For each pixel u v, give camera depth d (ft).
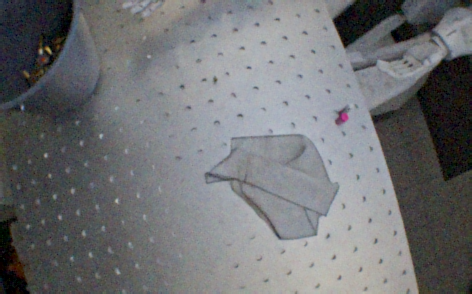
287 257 2.496
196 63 2.674
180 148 2.593
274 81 2.657
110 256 2.492
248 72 2.665
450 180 5.151
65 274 2.469
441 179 5.153
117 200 2.583
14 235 4.076
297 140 2.590
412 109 5.295
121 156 2.586
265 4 2.740
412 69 2.349
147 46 2.694
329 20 2.725
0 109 1.717
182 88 2.690
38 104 2.002
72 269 2.475
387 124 5.262
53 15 2.392
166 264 2.488
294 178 2.492
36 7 2.244
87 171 2.571
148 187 2.558
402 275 2.471
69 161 2.580
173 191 2.555
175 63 2.675
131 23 2.721
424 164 5.184
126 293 2.488
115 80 2.659
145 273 2.478
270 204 2.476
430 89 5.325
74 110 2.630
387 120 5.270
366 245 2.504
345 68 2.673
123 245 2.504
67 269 2.474
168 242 2.509
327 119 2.621
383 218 2.529
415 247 5.021
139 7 2.237
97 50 2.545
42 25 2.452
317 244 2.508
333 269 2.483
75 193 2.550
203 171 2.573
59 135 2.606
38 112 2.183
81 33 1.982
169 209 2.578
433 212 5.088
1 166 3.185
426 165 5.182
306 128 2.613
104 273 2.475
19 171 2.569
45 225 2.516
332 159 2.584
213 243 2.509
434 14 2.863
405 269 2.477
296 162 2.505
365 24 3.341
